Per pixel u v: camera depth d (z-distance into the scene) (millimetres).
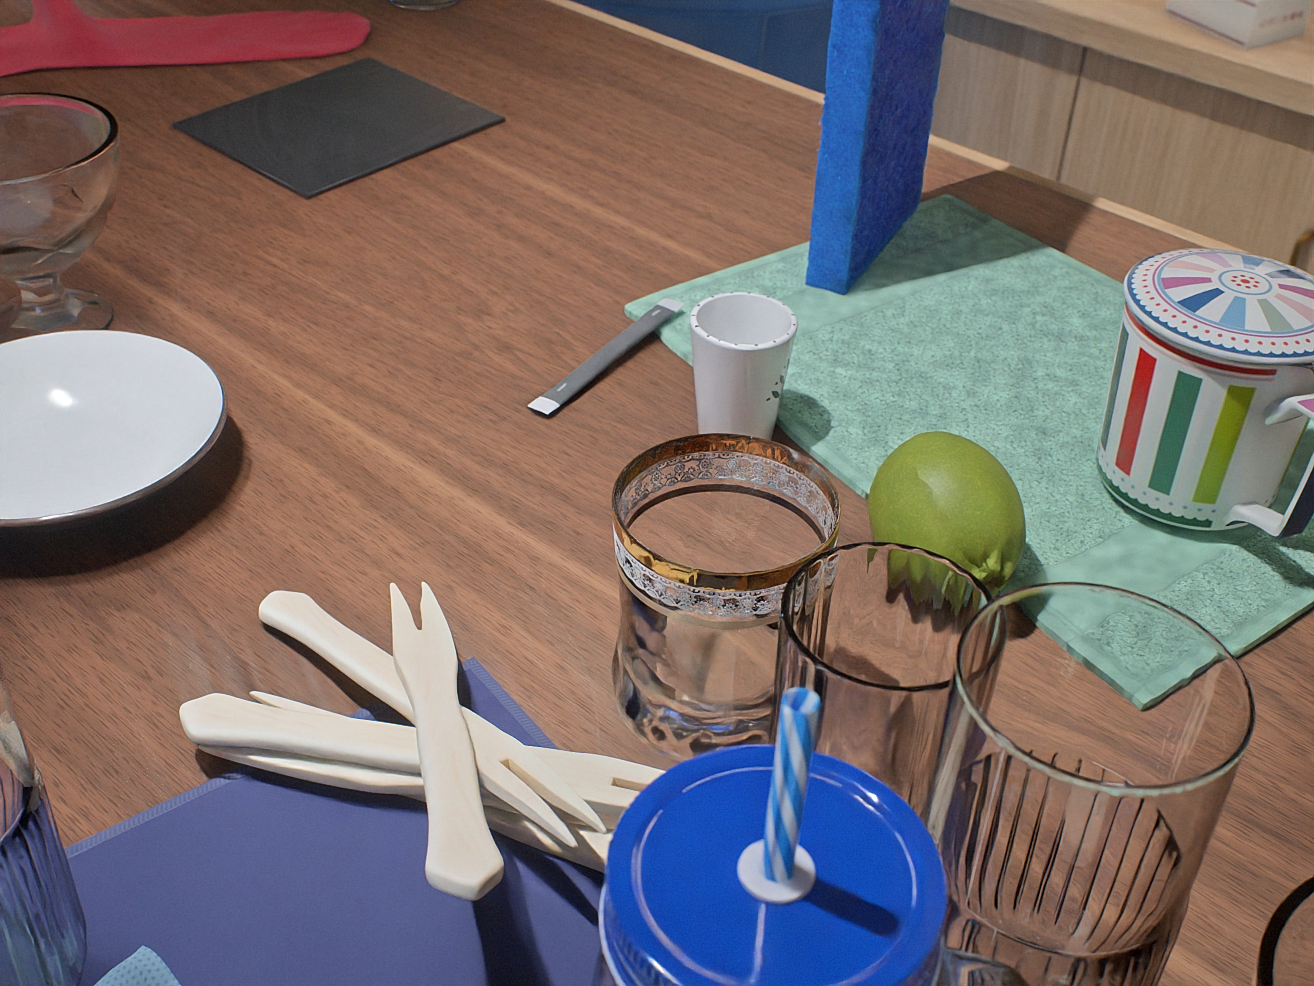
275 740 509
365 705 554
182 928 472
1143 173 1840
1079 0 1822
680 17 1507
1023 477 668
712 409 670
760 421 673
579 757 505
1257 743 551
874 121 741
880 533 590
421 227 842
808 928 311
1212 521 627
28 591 597
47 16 1030
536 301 783
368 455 674
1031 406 712
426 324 762
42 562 611
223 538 626
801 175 907
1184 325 583
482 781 481
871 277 803
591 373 719
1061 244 847
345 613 592
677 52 1053
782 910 314
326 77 994
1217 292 594
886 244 827
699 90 1002
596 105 979
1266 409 589
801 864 322
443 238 833
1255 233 1776
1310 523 647
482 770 481
